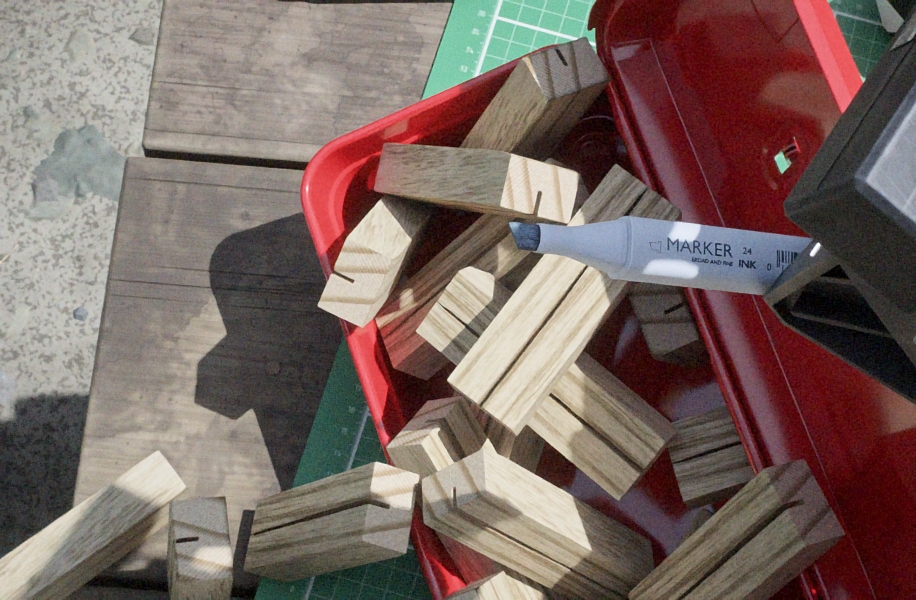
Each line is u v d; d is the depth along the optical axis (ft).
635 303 2.301
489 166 2.157
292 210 2.641
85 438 2.509
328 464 2.504
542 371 2.138
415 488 2.201
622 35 2.282
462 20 2.755
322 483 2.289
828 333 1.477
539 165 2.139
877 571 2.071
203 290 2.592
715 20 2.135
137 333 2.565
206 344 2.564
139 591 2.440
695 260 1.469
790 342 2.136
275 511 2.385
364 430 2.523
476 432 2.270
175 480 2.392
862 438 2.040
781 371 2.169
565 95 2.212
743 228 2.178
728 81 2.137
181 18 2.742
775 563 2.036
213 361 2.555
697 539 2.142
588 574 2.272
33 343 5.344
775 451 2.141
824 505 2.036
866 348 1.440
